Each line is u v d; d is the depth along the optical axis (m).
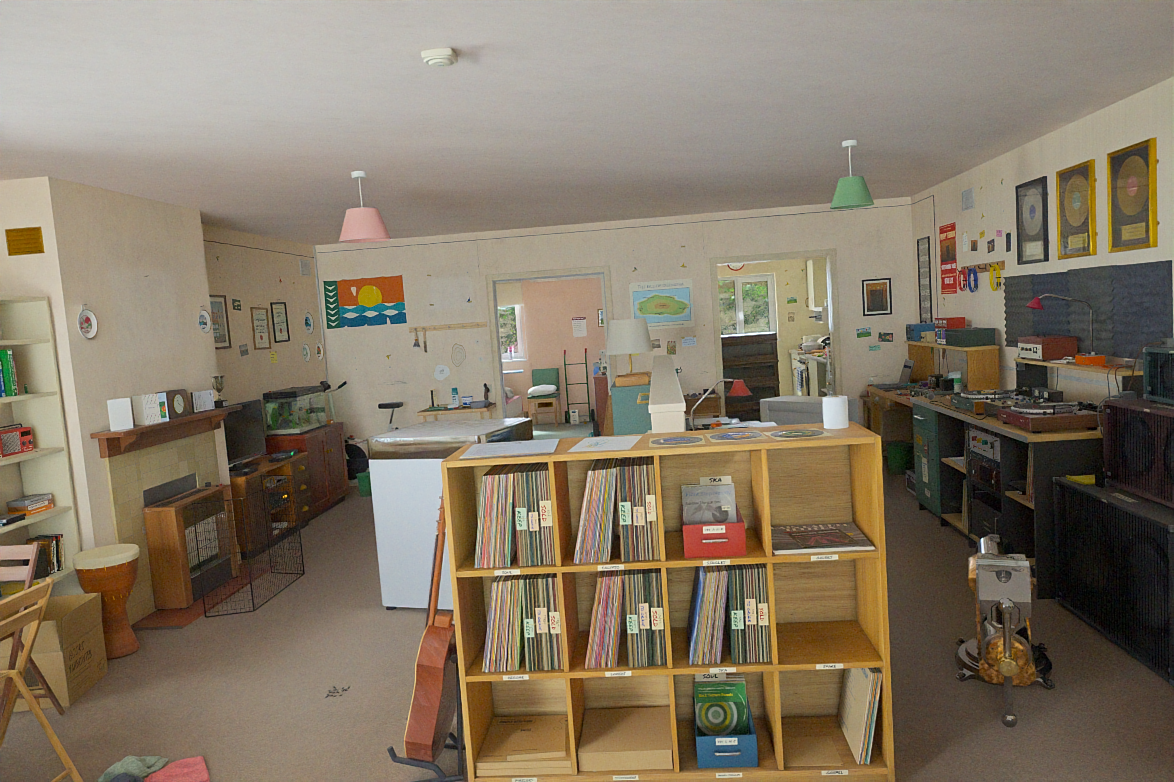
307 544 6.603
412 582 4.817
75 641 3.976
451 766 3.109
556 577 2.844
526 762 2.901
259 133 3.894
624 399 4.708
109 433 4.675
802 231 8.424
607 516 2.810
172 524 5.070
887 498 6.736
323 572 5.787
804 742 2.974
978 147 5.707
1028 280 5.739
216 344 6.755
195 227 5.907
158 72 2.930
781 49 3.184
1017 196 5.829
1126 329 4.584
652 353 8.660
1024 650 3.076
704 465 3.111
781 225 8.435
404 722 3.486
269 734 3.466
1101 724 3.075
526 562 2.832
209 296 6.682
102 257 4.892
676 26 2.842
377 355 8.893
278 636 4.603
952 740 3.039
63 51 2.661
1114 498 3.717
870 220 8.362
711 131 4.569
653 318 8.624
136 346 5.156
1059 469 4.269
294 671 4.103
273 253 7.881
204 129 3.750
